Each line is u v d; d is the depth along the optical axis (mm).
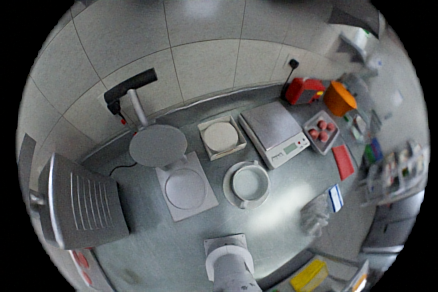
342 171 391
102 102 197
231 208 333
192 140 428
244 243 277
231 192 346
